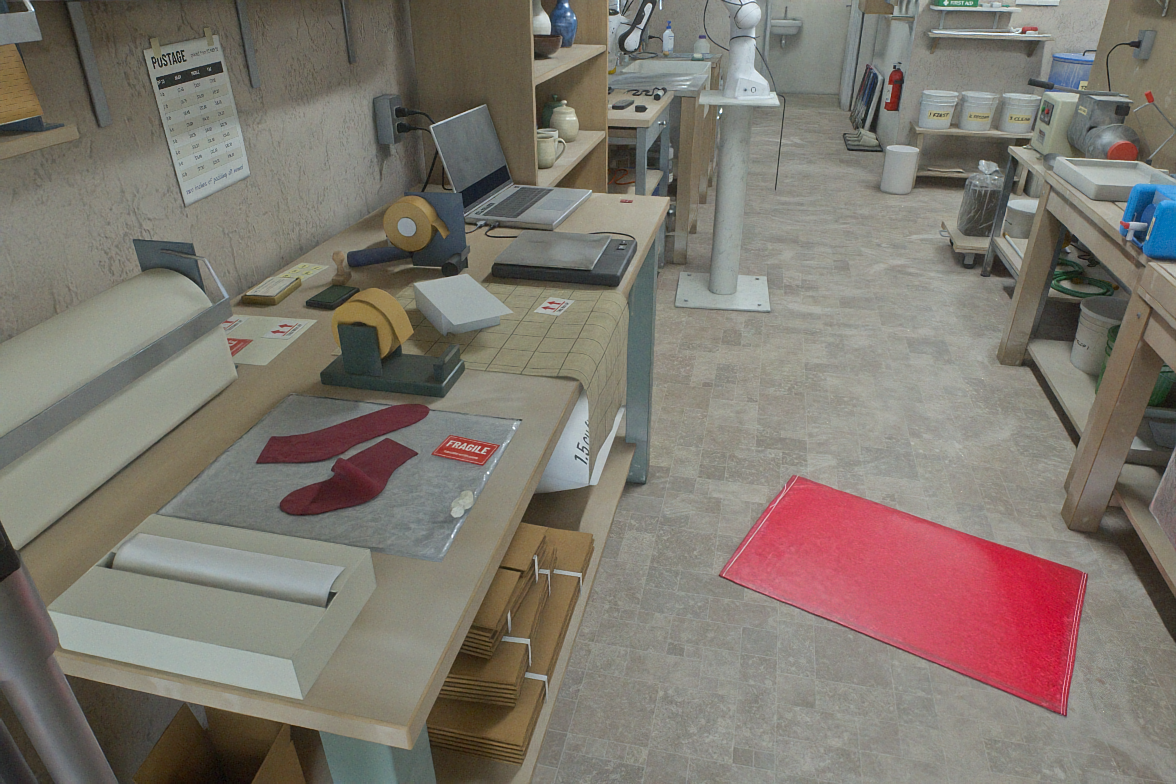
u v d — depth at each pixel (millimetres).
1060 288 3308
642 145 3155
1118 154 3027
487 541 861
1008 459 2589
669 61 4874
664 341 3395
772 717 1712
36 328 931
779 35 9361
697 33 5823
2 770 175
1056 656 1840
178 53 1304
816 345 3357
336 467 929
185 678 695
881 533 2235
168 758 1232
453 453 1008
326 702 673
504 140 2175
